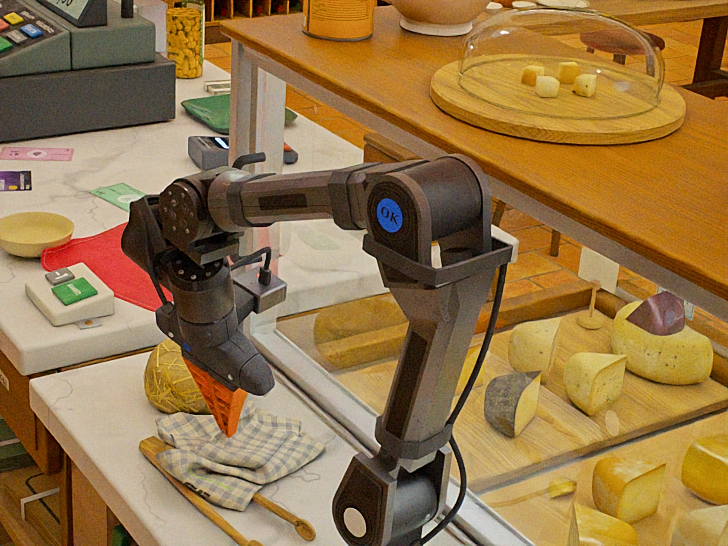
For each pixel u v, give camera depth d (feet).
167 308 4.141
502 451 5.251
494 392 5.297
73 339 5.257
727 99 19.549
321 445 4.759
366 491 3.592
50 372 5.288
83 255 5.948
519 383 5.296
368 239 3.317
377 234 3.296
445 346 3.352
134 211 4.138
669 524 4.874
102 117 7.437
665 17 13.574
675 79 20.344
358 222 3.427
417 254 3.224
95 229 6.230
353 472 3.610
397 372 3.474
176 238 3.950
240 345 4.215
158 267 4.108
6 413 5.793
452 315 3.300
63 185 6.707
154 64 7.517
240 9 20.851
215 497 4.408
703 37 16.707
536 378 5.379
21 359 5.168
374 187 3.262
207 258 3.975
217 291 4.052
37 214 6.072
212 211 3.831
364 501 3.610
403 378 3.458
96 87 7.346
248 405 4.734
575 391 5.531
